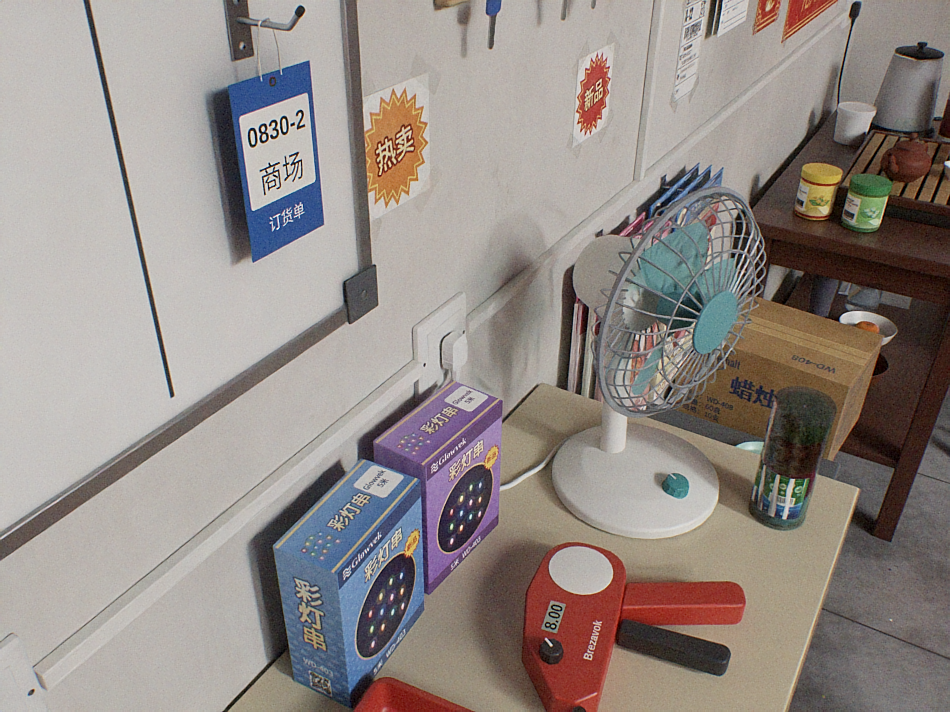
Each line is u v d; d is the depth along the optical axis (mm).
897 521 2009
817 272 1844
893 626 1835
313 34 563
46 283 445
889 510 2007
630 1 1039
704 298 771
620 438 953
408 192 736
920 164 1876
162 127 480
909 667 1748
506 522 910
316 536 665
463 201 827
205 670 684
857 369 1575
